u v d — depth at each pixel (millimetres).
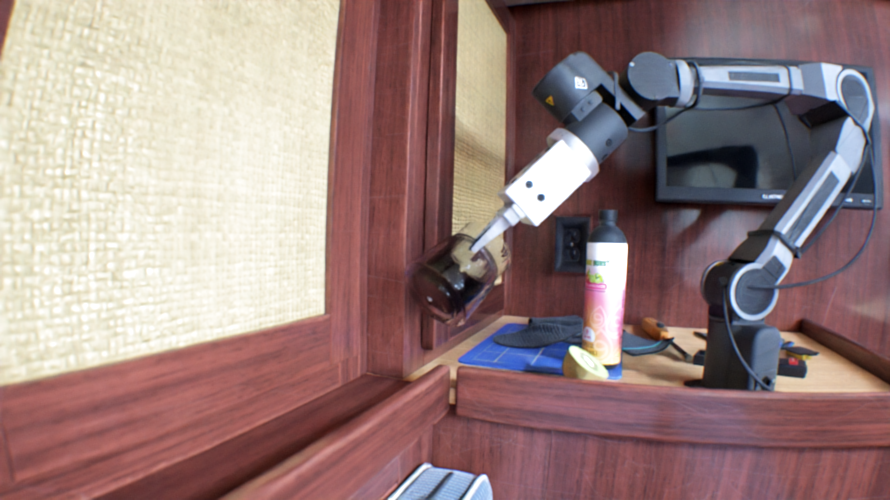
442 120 573
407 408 406
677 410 412
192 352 292
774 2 765
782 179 689
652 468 432
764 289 435
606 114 463
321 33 423
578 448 462
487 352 664
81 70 210
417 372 568
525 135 972
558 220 928
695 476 415
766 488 386
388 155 540
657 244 876
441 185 578
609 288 565
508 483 490
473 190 723
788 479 377
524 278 977
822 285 750
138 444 262
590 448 457
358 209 492
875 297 704
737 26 799
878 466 336
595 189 920
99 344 231
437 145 569
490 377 483
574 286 939
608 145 469
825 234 748
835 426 350
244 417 361
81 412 209
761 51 784
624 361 623
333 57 445
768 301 435
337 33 445
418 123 552
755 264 437
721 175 730
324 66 432
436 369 492
